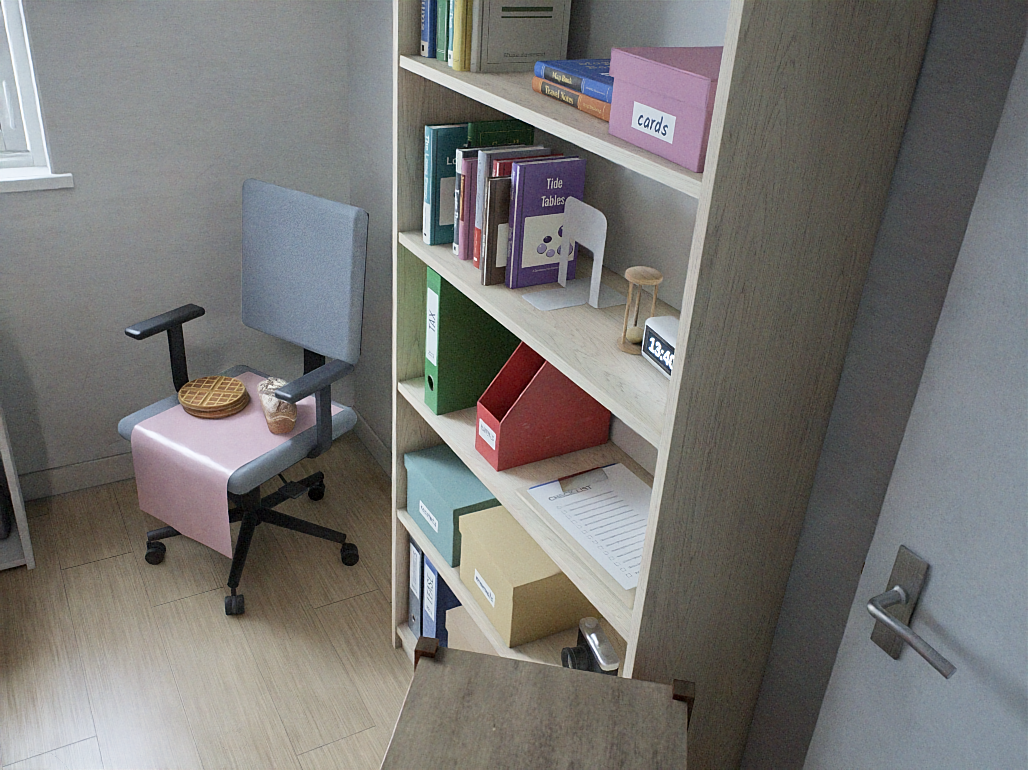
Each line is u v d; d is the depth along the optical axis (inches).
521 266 63.97
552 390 67.46
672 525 50.20
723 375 46.84
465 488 78.63
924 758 44.83
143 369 112.21
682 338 44.71
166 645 92.58
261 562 104.54
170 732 83.35
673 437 47.03
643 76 45.23
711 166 40.76
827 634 56.79
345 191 115.06
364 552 107.18
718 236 42.40
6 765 79.31
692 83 42.02
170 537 107.44
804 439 52.79
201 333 113.86
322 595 100.37
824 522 55.27
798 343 48.71
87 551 104.39
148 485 96.93
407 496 84.75
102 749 81.32
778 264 45.24
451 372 73.83
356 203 114.07
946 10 42.64
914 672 44.48
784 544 56.60
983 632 40.61
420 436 83.57
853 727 48.82
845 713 49.17
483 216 65.36
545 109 53.54
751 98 39.78
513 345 76.09
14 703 85.13
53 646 91.55
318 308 99.33
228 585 96.34
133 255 105.73
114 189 101.63
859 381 51.02
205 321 113.44
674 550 51.28
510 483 67.10
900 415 49.05
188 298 111.12
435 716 48.95
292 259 99.39
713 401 47.35
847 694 48.80
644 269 55.49
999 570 39.37
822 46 40.48
